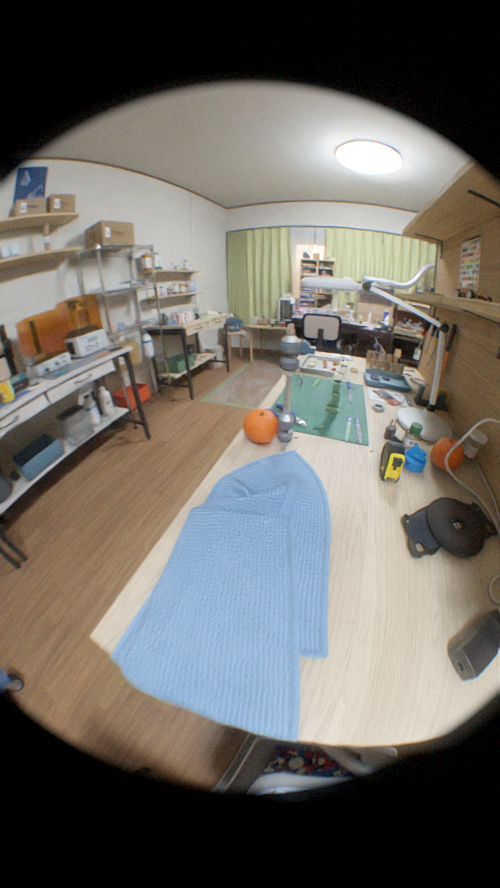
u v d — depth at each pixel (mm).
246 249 2874
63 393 1010
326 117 530
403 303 418
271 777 69
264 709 136
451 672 122
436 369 467
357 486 394
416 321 2493
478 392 447
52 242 924
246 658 186
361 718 113
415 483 388
